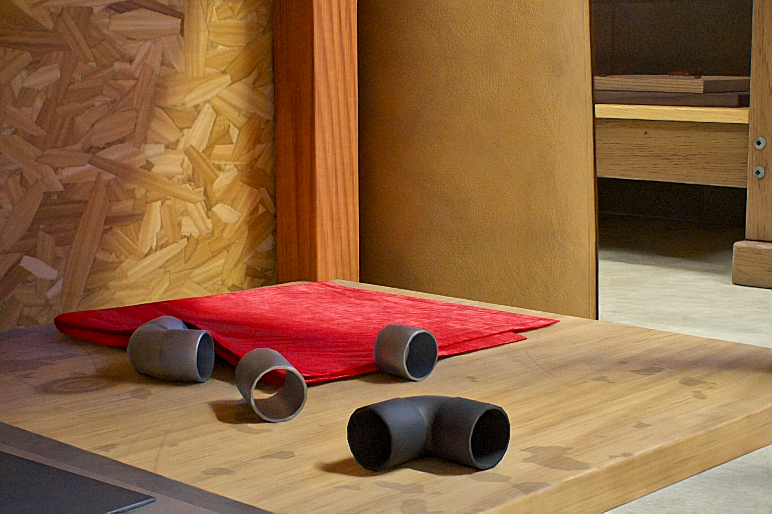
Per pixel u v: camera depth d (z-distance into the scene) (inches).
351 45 36.84
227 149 36.49
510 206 37.57
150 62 34.49
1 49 31.56
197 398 24.91
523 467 20.78
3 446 21.57
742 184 78.08
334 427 22.99
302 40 36.17
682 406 24.18
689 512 40.24
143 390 25.50
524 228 37.63
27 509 18.46
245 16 36.49
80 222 33.50
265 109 37.29
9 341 29.74
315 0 35.79
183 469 20.78
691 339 29.56
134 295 34.83
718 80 81.80
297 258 37.22
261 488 19.88
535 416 23.59
